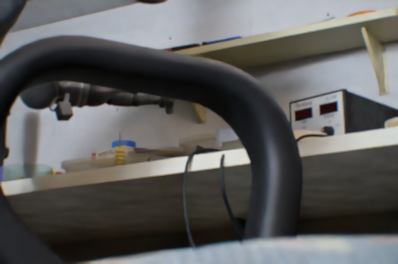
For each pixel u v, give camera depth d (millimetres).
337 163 1428
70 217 1880
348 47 1999
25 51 702
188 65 765
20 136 2401
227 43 1987
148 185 1568
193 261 222
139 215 1874
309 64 2051
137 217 1898
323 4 2067
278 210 775
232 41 1982
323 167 1455
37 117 2388
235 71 788
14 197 1650
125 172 1519
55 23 2428
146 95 1619
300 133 1423
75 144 2311
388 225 1887
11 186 1627
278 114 800
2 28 1079
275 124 798
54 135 2349
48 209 1781
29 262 657
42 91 1569
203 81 773
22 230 664
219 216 1908
